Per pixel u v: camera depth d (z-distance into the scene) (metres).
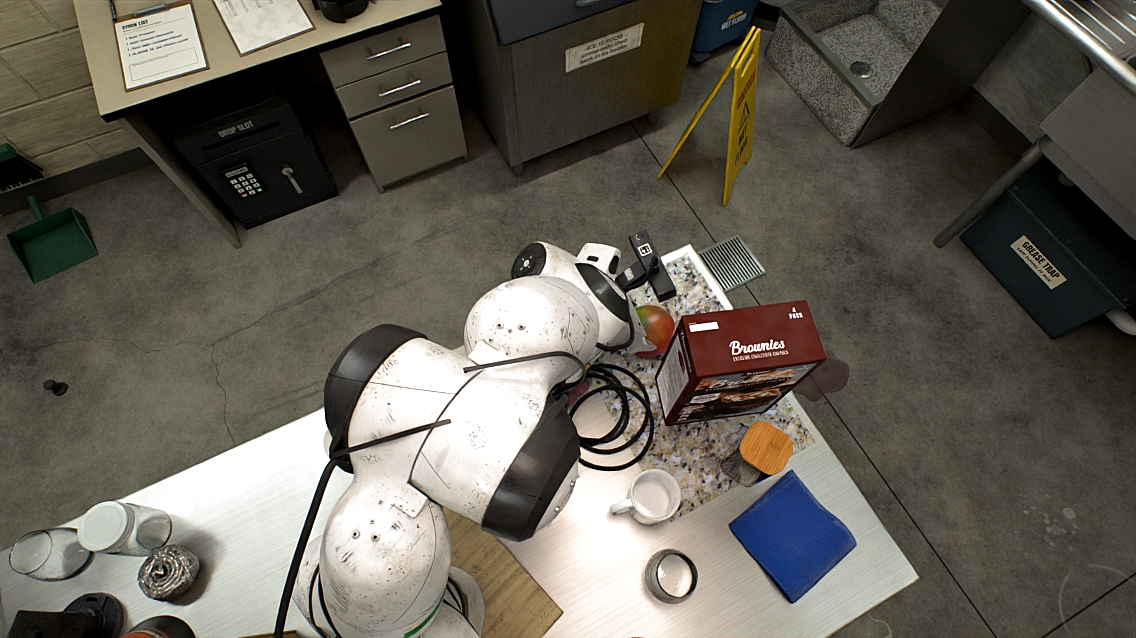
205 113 1.948
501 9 1.724
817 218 2.396
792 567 0.997
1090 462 1.998
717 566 1.019
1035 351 2.163
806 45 2.497
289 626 0.976
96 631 0.950
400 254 2.311
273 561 1.017
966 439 2.027
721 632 0.978
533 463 0.434
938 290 2.264
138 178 2.451
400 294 2.239
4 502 1.917
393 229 2.358
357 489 0.464
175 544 1.007
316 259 2.299
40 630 0.893
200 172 2.033
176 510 1.050
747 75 2.033
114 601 0.979
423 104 2.118
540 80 1.993
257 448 1.097
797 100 2.657
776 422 1.123
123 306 2.209
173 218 2.371
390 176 2.341
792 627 0.982
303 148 2.147
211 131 1.924
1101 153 1.643
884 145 2.554
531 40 1.835
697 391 0.931
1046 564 1.864
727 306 1.225
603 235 2.354
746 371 0.872
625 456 1.096
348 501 0.457
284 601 0.442
